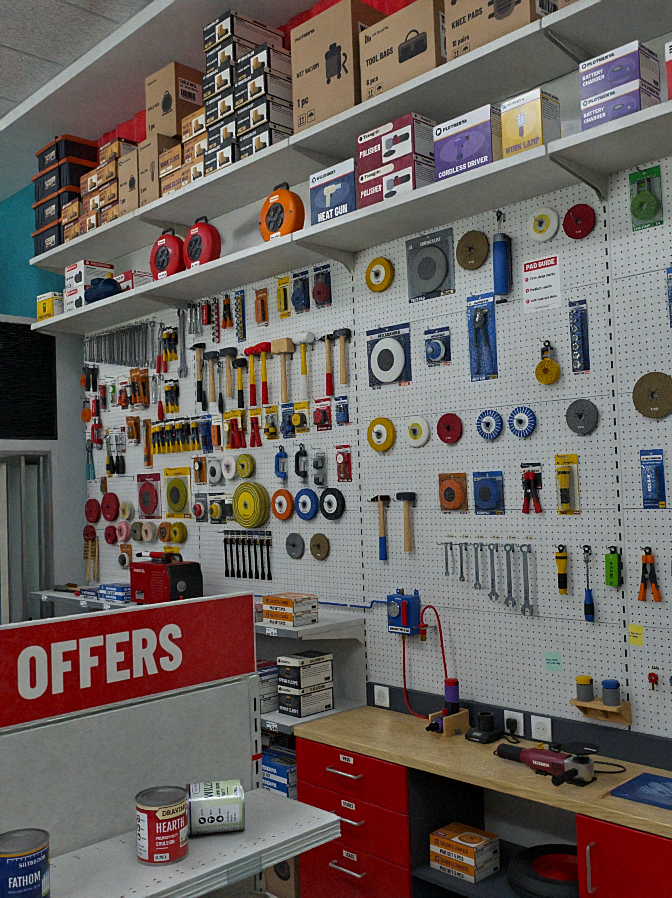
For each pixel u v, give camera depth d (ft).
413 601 11.962
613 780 9.184
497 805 11.134
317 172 13.445
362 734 11.196
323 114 11.833
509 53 9.901
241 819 5.883
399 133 11.017
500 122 10.231
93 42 15.328
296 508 13.785
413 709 12.018
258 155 12.758
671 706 9.502
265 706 12.423
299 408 13.846
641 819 8.155
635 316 9.818
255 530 14.664
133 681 6.179
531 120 9.658
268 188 14.087
